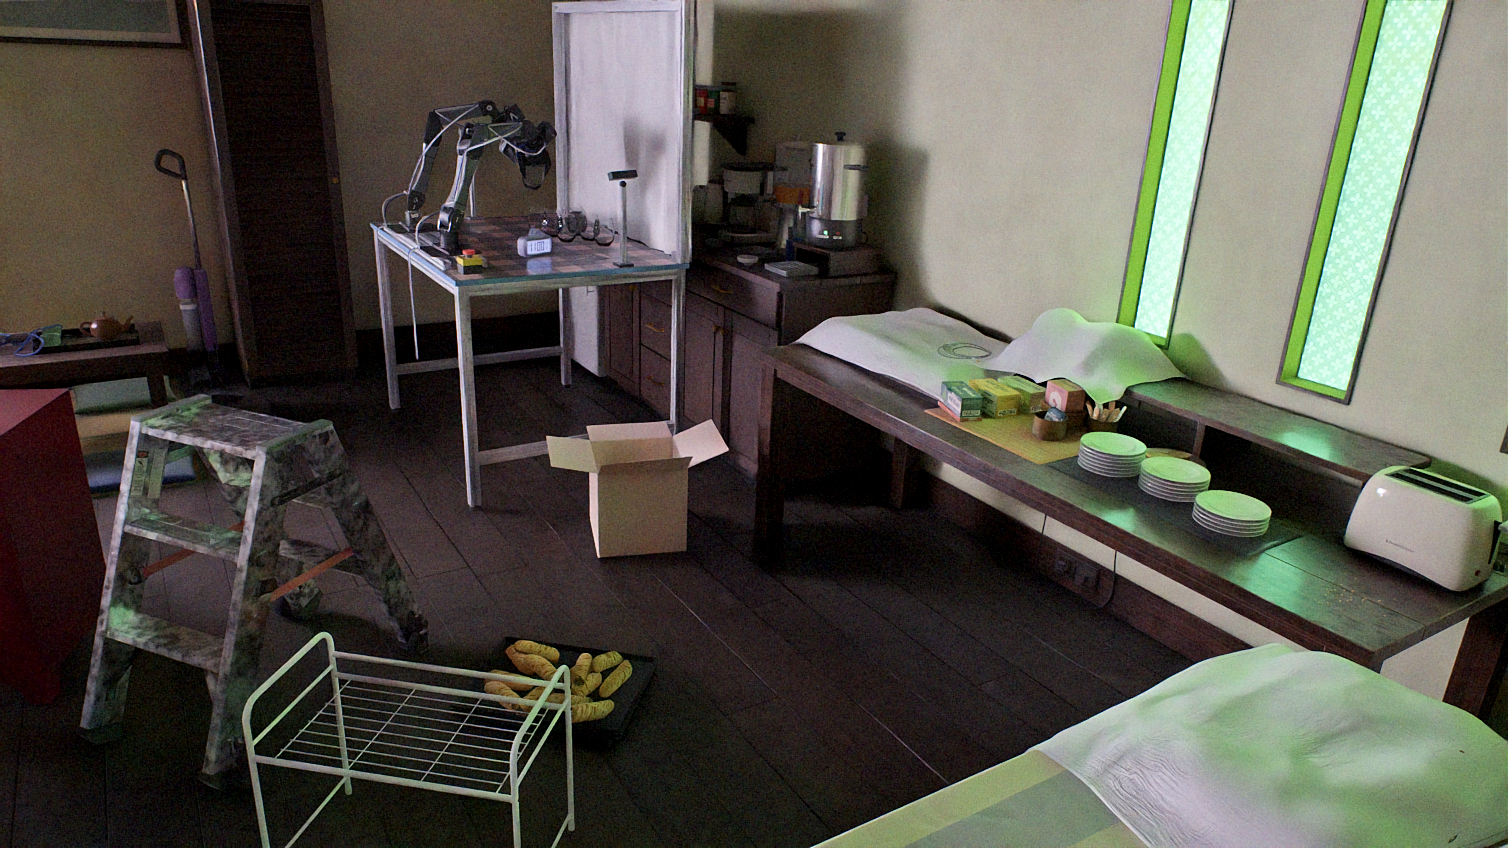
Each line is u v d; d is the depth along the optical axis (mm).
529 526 3666
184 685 2694
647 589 3278
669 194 3983
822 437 3984
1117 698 2829
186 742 2480
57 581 2628
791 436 3897
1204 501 2242
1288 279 2610
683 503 3469
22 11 4302
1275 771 1322
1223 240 2748
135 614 2474
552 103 5647
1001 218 3426
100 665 2408
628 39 4087
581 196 4741
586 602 3185
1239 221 2700
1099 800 1344
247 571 2278
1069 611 3268
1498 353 2231
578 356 5400
